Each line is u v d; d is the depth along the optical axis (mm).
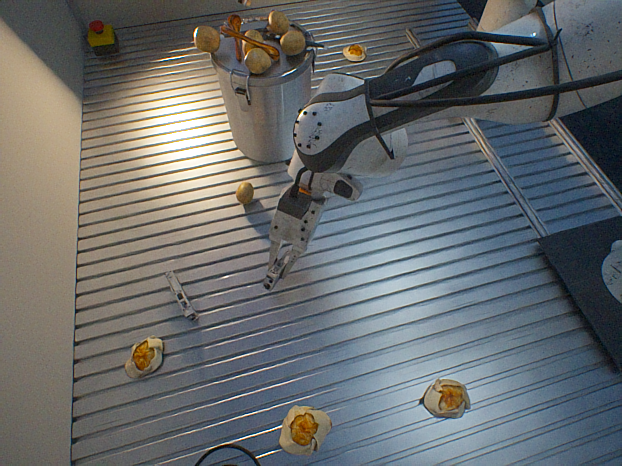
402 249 832
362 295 778
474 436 652
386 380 696
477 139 987
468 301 774
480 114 391
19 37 785
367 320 764
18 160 681
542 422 664
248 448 639
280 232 659
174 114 1038
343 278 796
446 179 930
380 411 671
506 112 384
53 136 834
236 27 787
